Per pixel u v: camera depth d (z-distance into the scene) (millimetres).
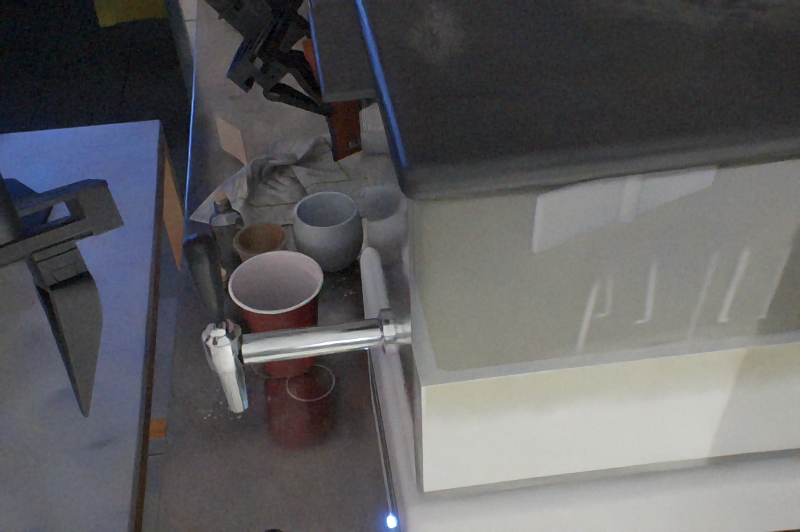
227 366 555
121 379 869
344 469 783
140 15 3663
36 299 970
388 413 560
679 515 523
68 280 398
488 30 416
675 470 509
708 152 340
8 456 803
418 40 411
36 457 800
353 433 814
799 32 393
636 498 506
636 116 348
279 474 782
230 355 549
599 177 342
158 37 3563
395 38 414
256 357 557
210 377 879
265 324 805
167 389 2054
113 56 3436
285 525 742
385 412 583
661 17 415
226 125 1165
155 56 3429
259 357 557
